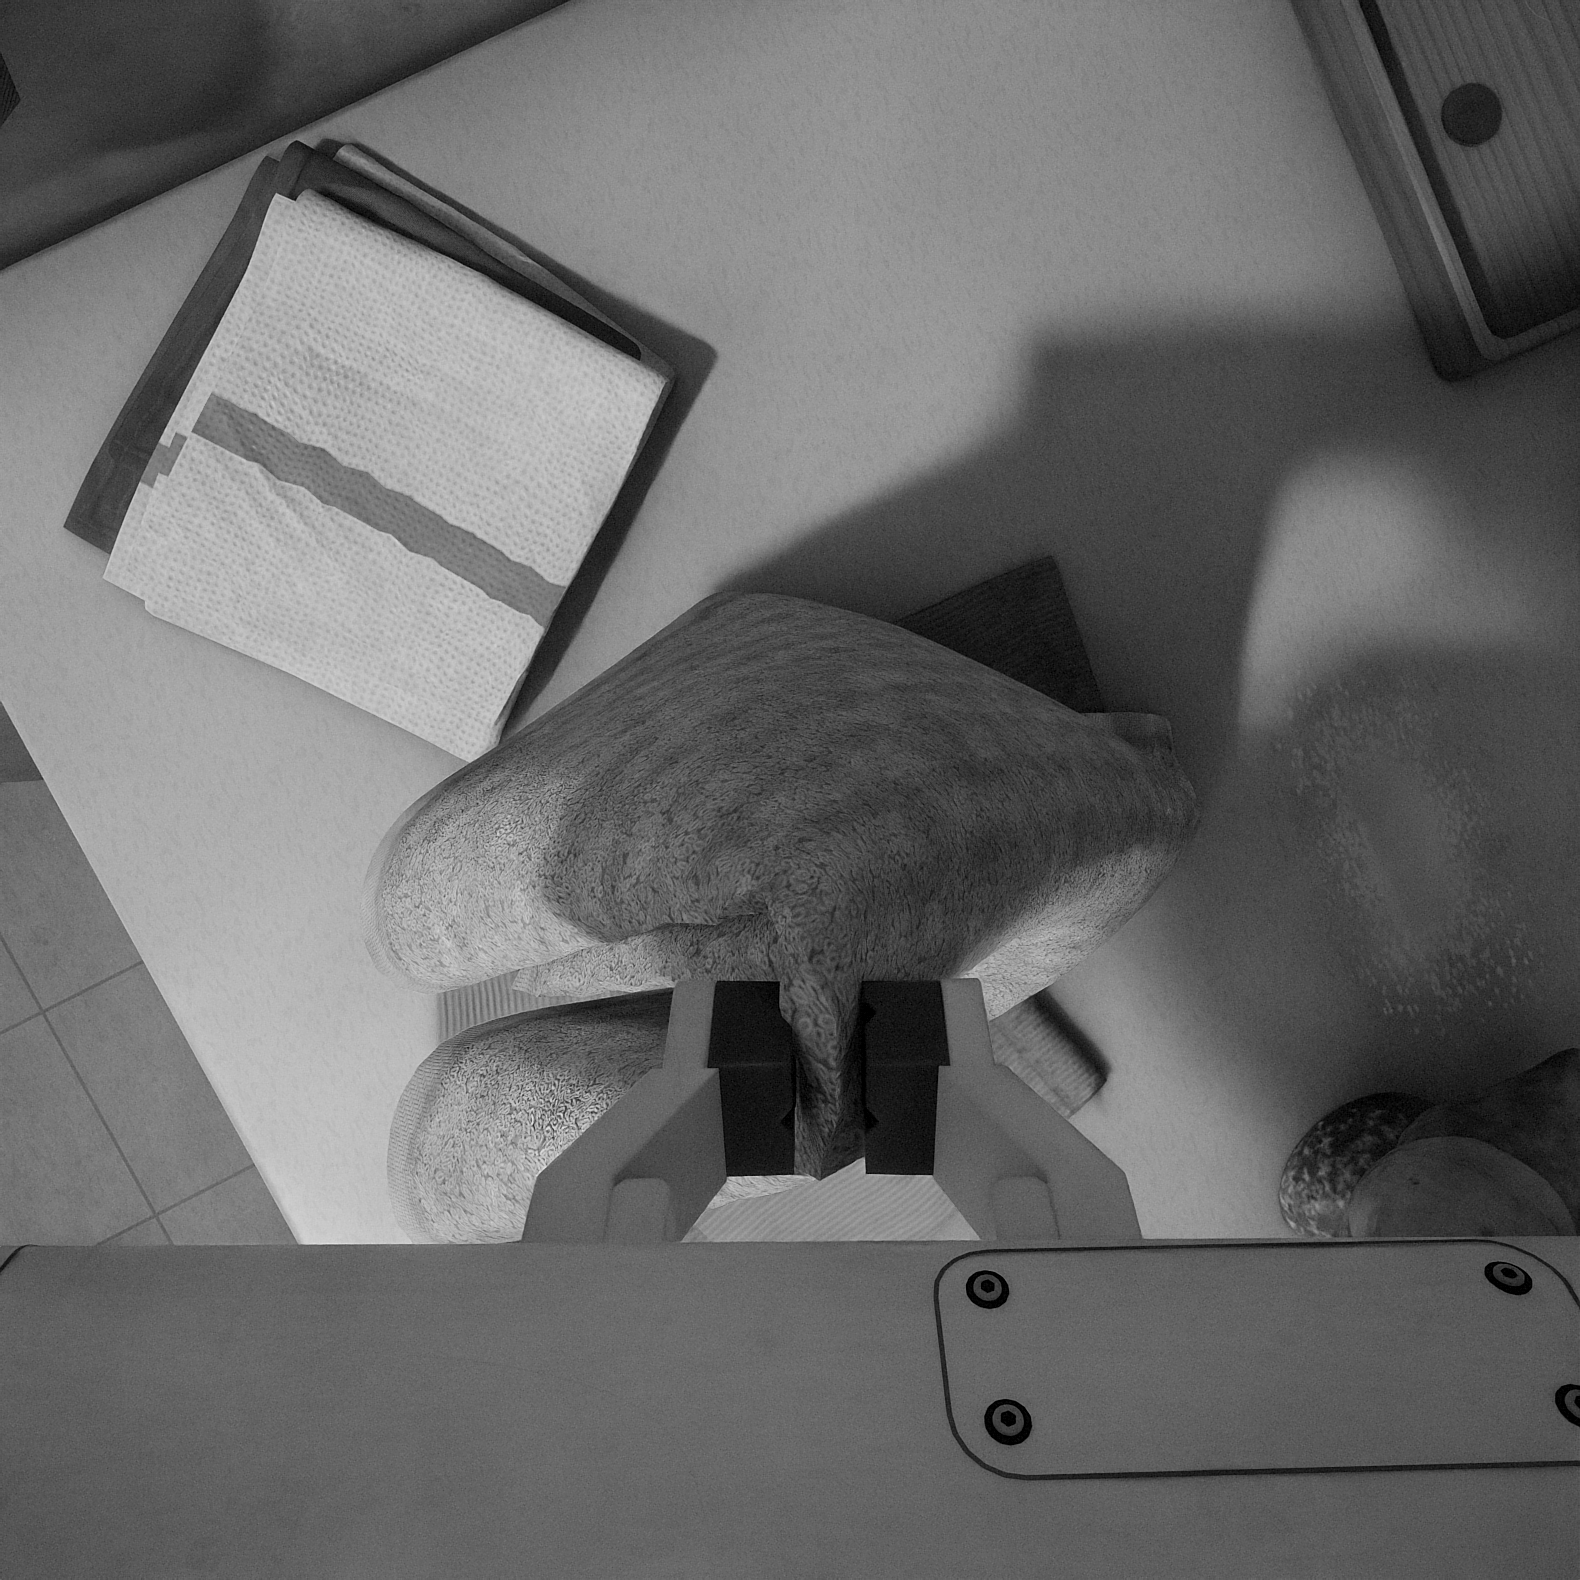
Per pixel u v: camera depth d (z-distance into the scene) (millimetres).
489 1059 239
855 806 182
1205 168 402
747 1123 149
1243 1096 414
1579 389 413
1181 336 403
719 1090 146
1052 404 401
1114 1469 95
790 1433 98
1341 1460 95
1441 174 403
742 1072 145
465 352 371
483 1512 93
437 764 392
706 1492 94
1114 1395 100
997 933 224
